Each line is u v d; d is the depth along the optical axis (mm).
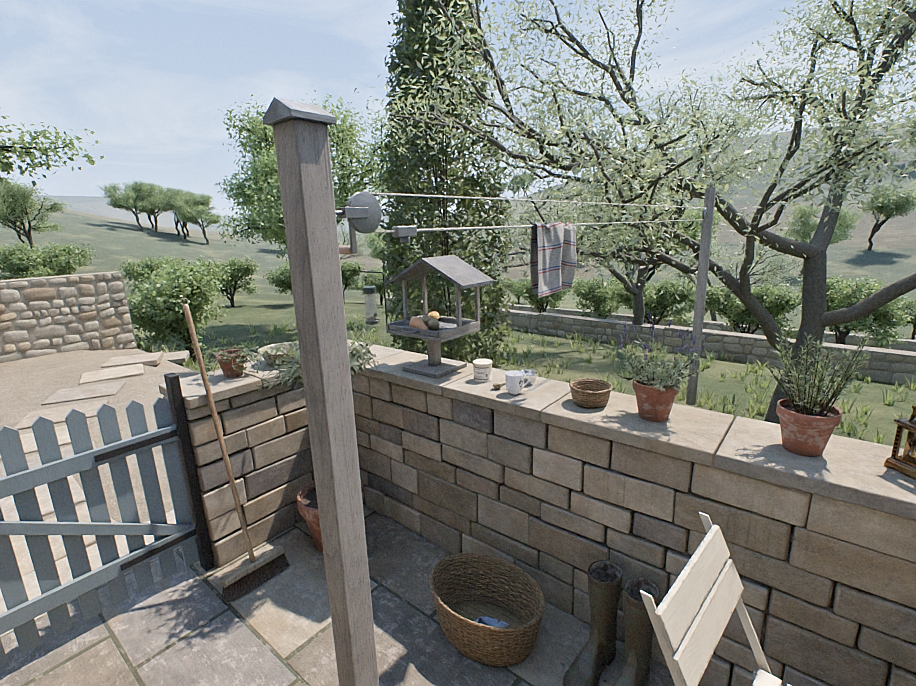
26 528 1750
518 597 1952
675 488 1568
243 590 2143
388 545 2444
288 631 1936
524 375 2015
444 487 2303
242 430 2330
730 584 1193
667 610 989
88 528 1903
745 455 1426
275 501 2521
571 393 1880
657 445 1555
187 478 2190
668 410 1671
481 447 2102
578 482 1804
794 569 1388
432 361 2381
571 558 1899
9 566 1743
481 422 2055
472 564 2044
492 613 1980
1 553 1721
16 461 1721
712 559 1171
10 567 1746
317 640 1888
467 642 1743
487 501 2140
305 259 961
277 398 2464
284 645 1871
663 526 1622
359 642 1210
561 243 1818
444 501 2323
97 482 1926
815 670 1406
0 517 1706
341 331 1040
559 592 1983
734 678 1566
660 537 1636
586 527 1825
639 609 1537
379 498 2683
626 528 1711
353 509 1135
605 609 1653
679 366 1579
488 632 1674
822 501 1305
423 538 2490
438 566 1988
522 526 2037
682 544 1591
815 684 1411
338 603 1181
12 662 1838
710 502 1510
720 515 1493
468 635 1719
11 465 1711
